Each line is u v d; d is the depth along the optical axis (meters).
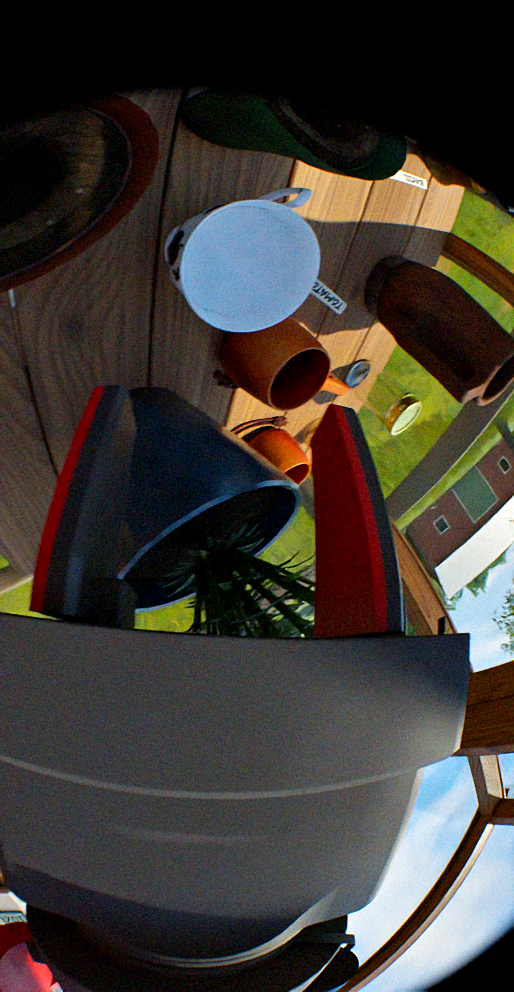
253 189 0.087
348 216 0.109
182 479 0.180
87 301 0.150
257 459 0.201
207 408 0.313
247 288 0.158
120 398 0.071
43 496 0.304
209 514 0.227
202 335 0.221
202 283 0.153
